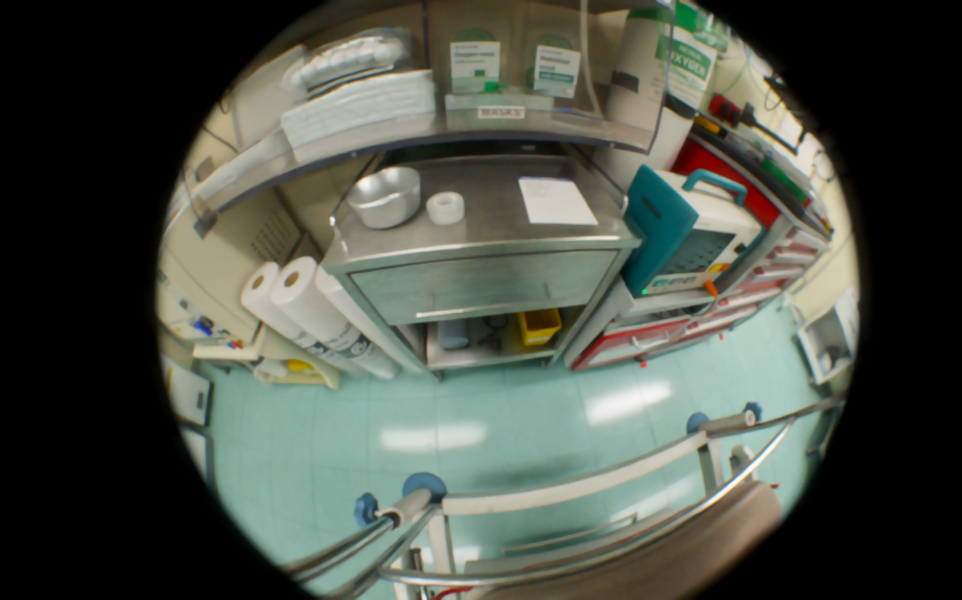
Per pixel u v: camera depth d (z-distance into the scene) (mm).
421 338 698
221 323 276
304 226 637
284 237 524
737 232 279
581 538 525
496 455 709
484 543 516
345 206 635
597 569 132
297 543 343
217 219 248
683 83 247
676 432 739
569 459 704
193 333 262
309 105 188
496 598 109
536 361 924
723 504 145
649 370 907
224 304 290
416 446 703
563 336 626
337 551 83
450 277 322
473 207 315
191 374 440
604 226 308
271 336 462
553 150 465
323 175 516
